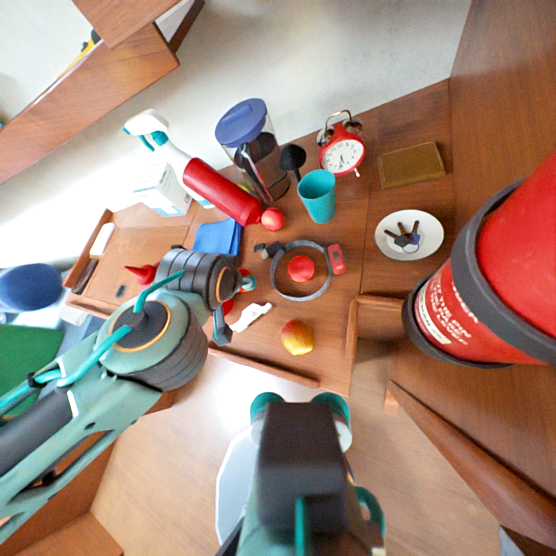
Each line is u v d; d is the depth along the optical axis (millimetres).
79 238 1036
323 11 409
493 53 292
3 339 742
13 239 1043
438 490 763
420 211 371
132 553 1090
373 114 530
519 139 221
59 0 412
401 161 430
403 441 846
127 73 372
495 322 91
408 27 423
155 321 156
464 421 276
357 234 428
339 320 380
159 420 1313
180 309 170
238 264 353
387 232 387
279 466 65
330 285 411
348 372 345
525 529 155
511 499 171
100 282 742
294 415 88
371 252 403
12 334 762
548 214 62
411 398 498
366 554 65
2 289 871
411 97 502
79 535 1131
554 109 180
